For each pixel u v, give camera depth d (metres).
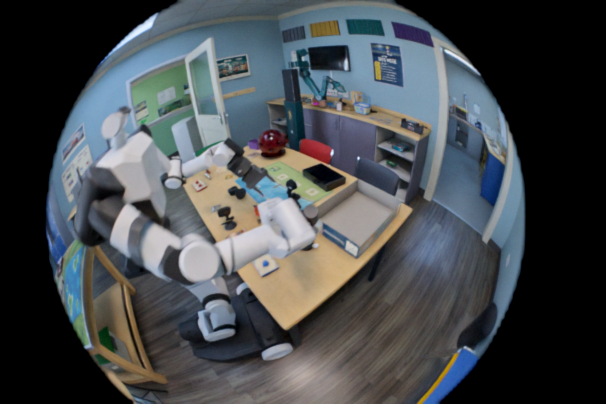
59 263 0.632
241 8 1.346
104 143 1.686
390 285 1.433
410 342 1.016
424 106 1.553
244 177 0.861
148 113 4.480
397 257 1.620
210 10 1.093
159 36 1.207
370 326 1.213
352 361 1.035
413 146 1.933
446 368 0.425
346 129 2.157
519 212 0.617
